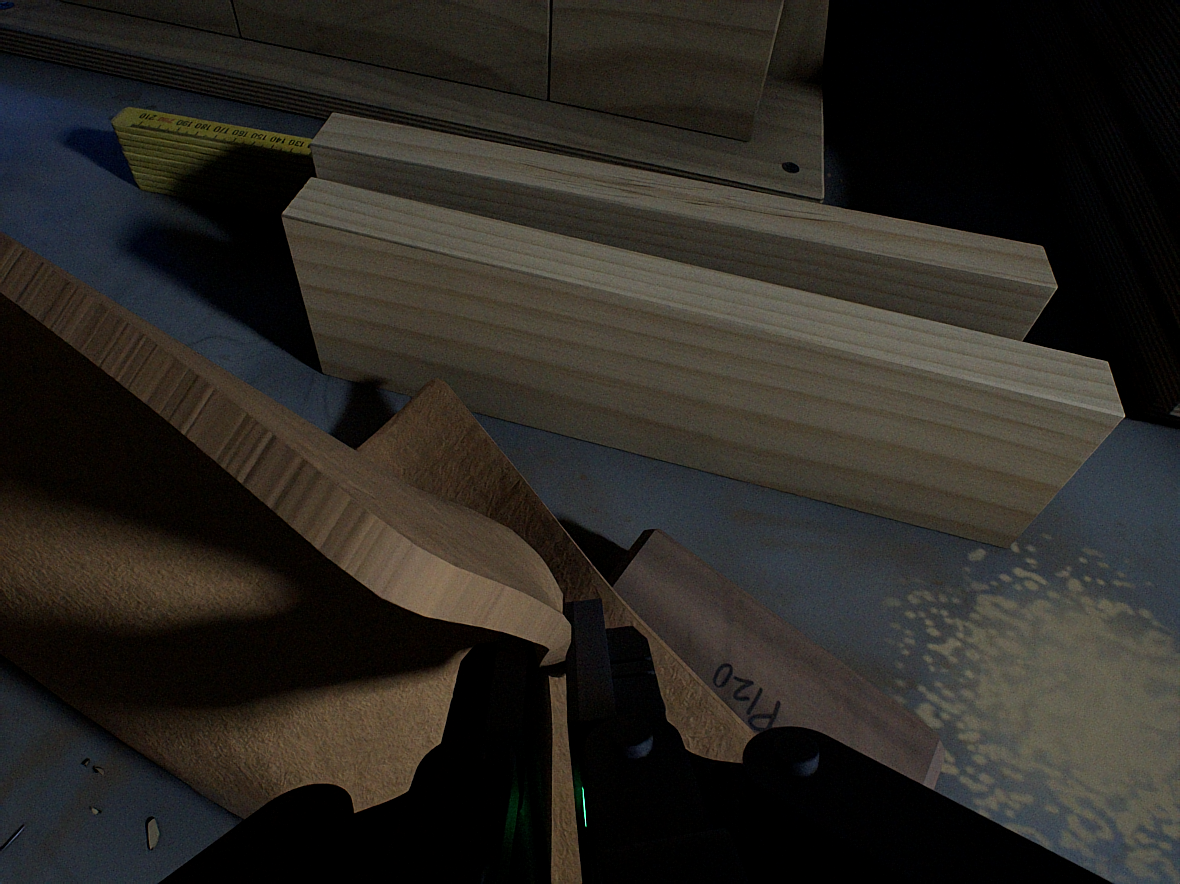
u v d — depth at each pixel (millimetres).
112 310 61
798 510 295
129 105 428
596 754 85
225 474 116
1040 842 228
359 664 153
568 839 160
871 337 247
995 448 257
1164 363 330
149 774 218
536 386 290
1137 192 356
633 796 78
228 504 122
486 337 278
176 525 125
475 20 410
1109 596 283
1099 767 243
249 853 75
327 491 52
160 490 118
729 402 272
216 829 210
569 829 160
